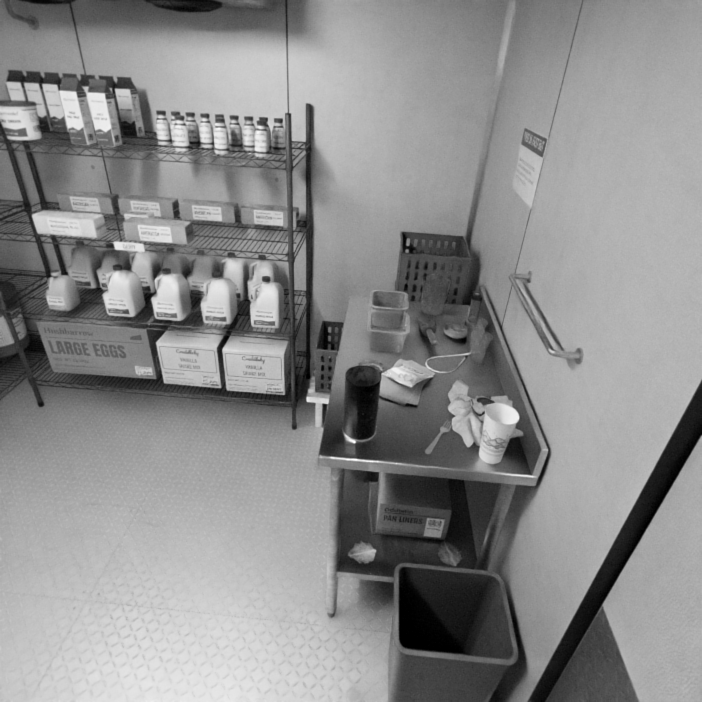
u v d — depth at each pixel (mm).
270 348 2510
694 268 739
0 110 1919
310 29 2122
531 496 1353
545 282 1383
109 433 2556
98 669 1589
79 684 1549
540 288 1421
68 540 1994
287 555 1987
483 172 2374
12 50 2255
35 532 2019
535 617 1252
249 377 2557
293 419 2619
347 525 1782
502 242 1903
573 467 1102
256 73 2229
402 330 1935
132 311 2379
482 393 1590
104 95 1873
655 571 825
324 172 2441
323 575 1919
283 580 1892
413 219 2534
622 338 933
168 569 1907
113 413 2697
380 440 1367
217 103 2309
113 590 1822
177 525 2085
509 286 1752
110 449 2455
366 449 1332
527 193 1616
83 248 2583
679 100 813
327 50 2159
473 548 1725
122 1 2050
